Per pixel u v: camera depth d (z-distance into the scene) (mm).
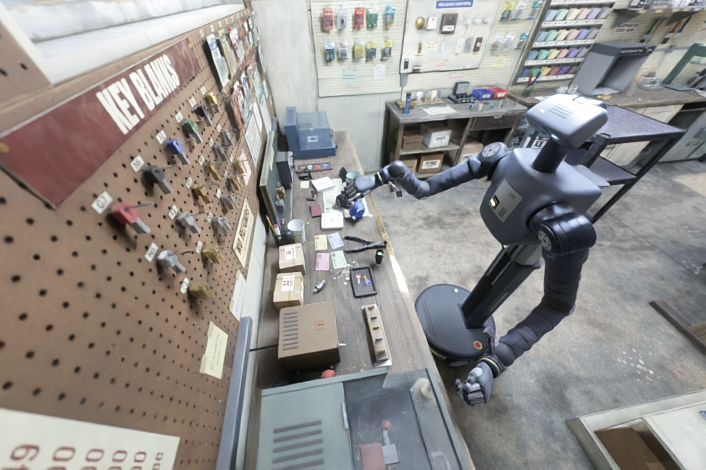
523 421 1412
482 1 2177
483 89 2732
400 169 909
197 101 611
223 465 491
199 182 568
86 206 288
